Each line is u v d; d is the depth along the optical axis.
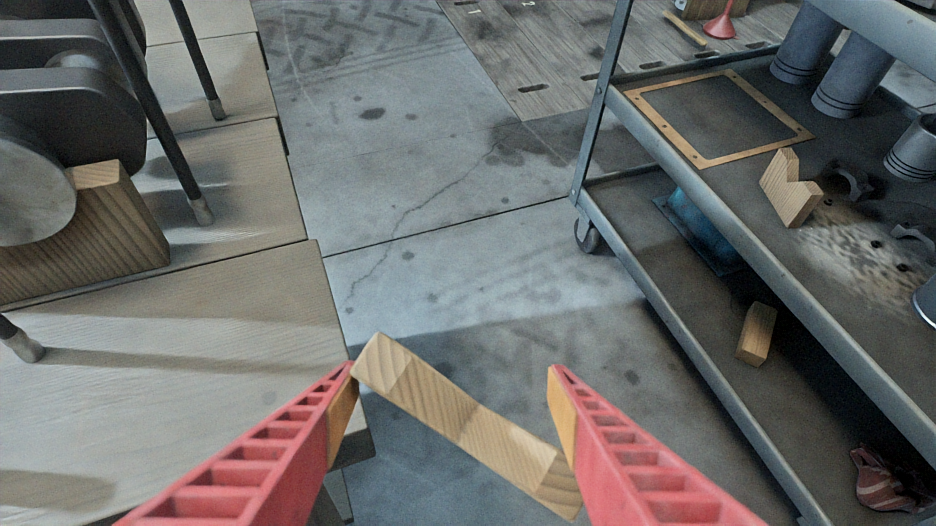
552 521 1.021
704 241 1.215
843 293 0.794
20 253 0.314
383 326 1.278
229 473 0.110
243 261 0.366
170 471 0.278
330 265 1.387
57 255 0.324
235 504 0.100
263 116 0.467
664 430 1.144
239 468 0.110
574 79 1.980
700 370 1.042
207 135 0.447
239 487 0.102
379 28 2.153
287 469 0.111
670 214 1.277
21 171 0.272
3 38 0.302
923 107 1.962
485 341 1.263
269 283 0.355
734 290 1.147
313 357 0.322
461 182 1.605
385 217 1.502
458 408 0.183
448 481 1.060
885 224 0.888
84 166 0.309
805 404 0.987
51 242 0.316
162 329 0.330
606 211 1.281
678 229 1.247
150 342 0.324
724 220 0.878
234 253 0.370
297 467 0.118
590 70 2.023
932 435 0.649
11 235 0.295
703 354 1.025
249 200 0.402
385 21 2.190
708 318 1.098
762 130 1.038
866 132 1.047
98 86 0.290
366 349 0.168
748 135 1.026
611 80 1.105
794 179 0.869
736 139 1.017
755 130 1.037
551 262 1.423
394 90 1.888
